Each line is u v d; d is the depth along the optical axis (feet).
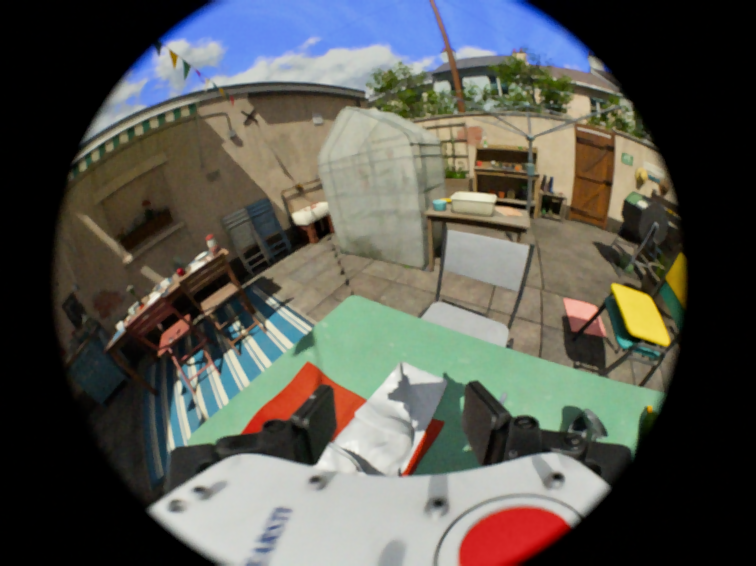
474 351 1.247
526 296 4.422
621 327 1.322
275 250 10.512
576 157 5.724
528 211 5.127
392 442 0.820
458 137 10.279
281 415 1.087
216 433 0.923
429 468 0.698
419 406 1.012
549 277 4.728
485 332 2.321
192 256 6.855
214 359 4.621
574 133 4.967
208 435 0.895
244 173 7.813
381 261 7.604
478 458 0.182
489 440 0.170
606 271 3.920
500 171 8.696
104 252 3.039
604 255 4.613
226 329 5.785
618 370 1.626
